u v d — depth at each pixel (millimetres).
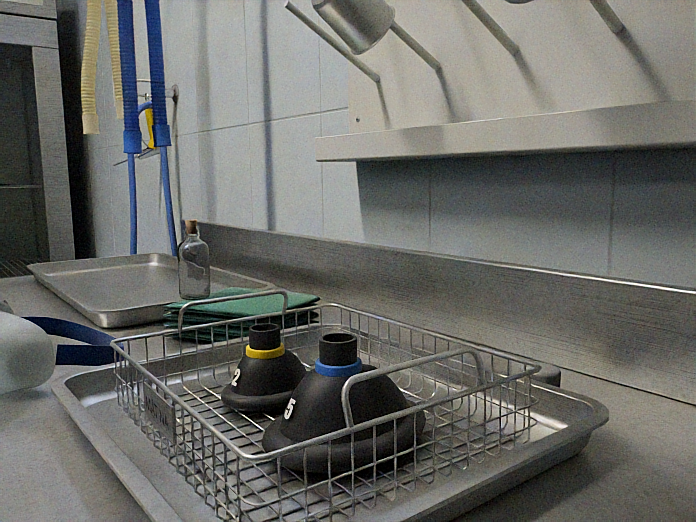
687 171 516
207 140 1312
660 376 533
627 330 554
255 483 387
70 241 2046
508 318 665
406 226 814
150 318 823
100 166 2039
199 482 386
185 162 1426
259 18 1080
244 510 353
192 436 363
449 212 747
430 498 318
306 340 677
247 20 1117
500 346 678
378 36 634
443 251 762
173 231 1452
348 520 344
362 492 374
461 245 736
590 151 559
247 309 701
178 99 1421
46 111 1963
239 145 1191
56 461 430
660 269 542
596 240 590
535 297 633
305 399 405
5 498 381
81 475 409
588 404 444
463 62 690
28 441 463
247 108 1149
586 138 507
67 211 2031
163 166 1425
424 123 750
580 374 596
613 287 561
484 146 597
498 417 406
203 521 345
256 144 1134
